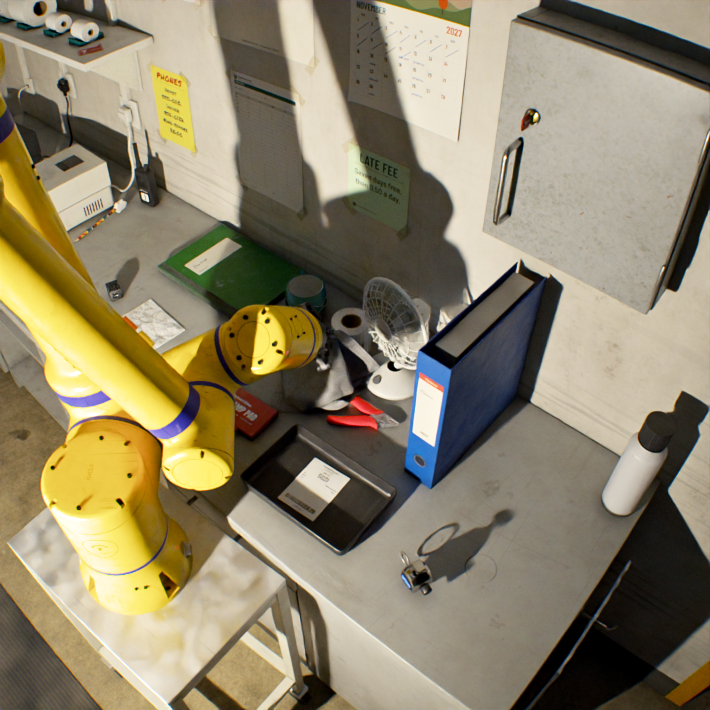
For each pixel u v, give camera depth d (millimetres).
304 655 1554
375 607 1069
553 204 969
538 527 1166
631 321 1088
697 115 742
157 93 1668
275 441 1304
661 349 1073
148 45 1581
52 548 1157
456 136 1123
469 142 1119
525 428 1321
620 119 819
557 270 1142
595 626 1649
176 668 1012
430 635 1033
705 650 1389
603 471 1245
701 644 1389
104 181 1787
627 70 774
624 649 1614
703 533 1215
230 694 1652
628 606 1507
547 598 1070
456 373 1024
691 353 1034
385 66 1142
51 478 933
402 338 1356
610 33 822
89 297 778
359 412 1353
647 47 795
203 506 1374
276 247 1691
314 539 1158
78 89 1954
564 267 1019
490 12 948
